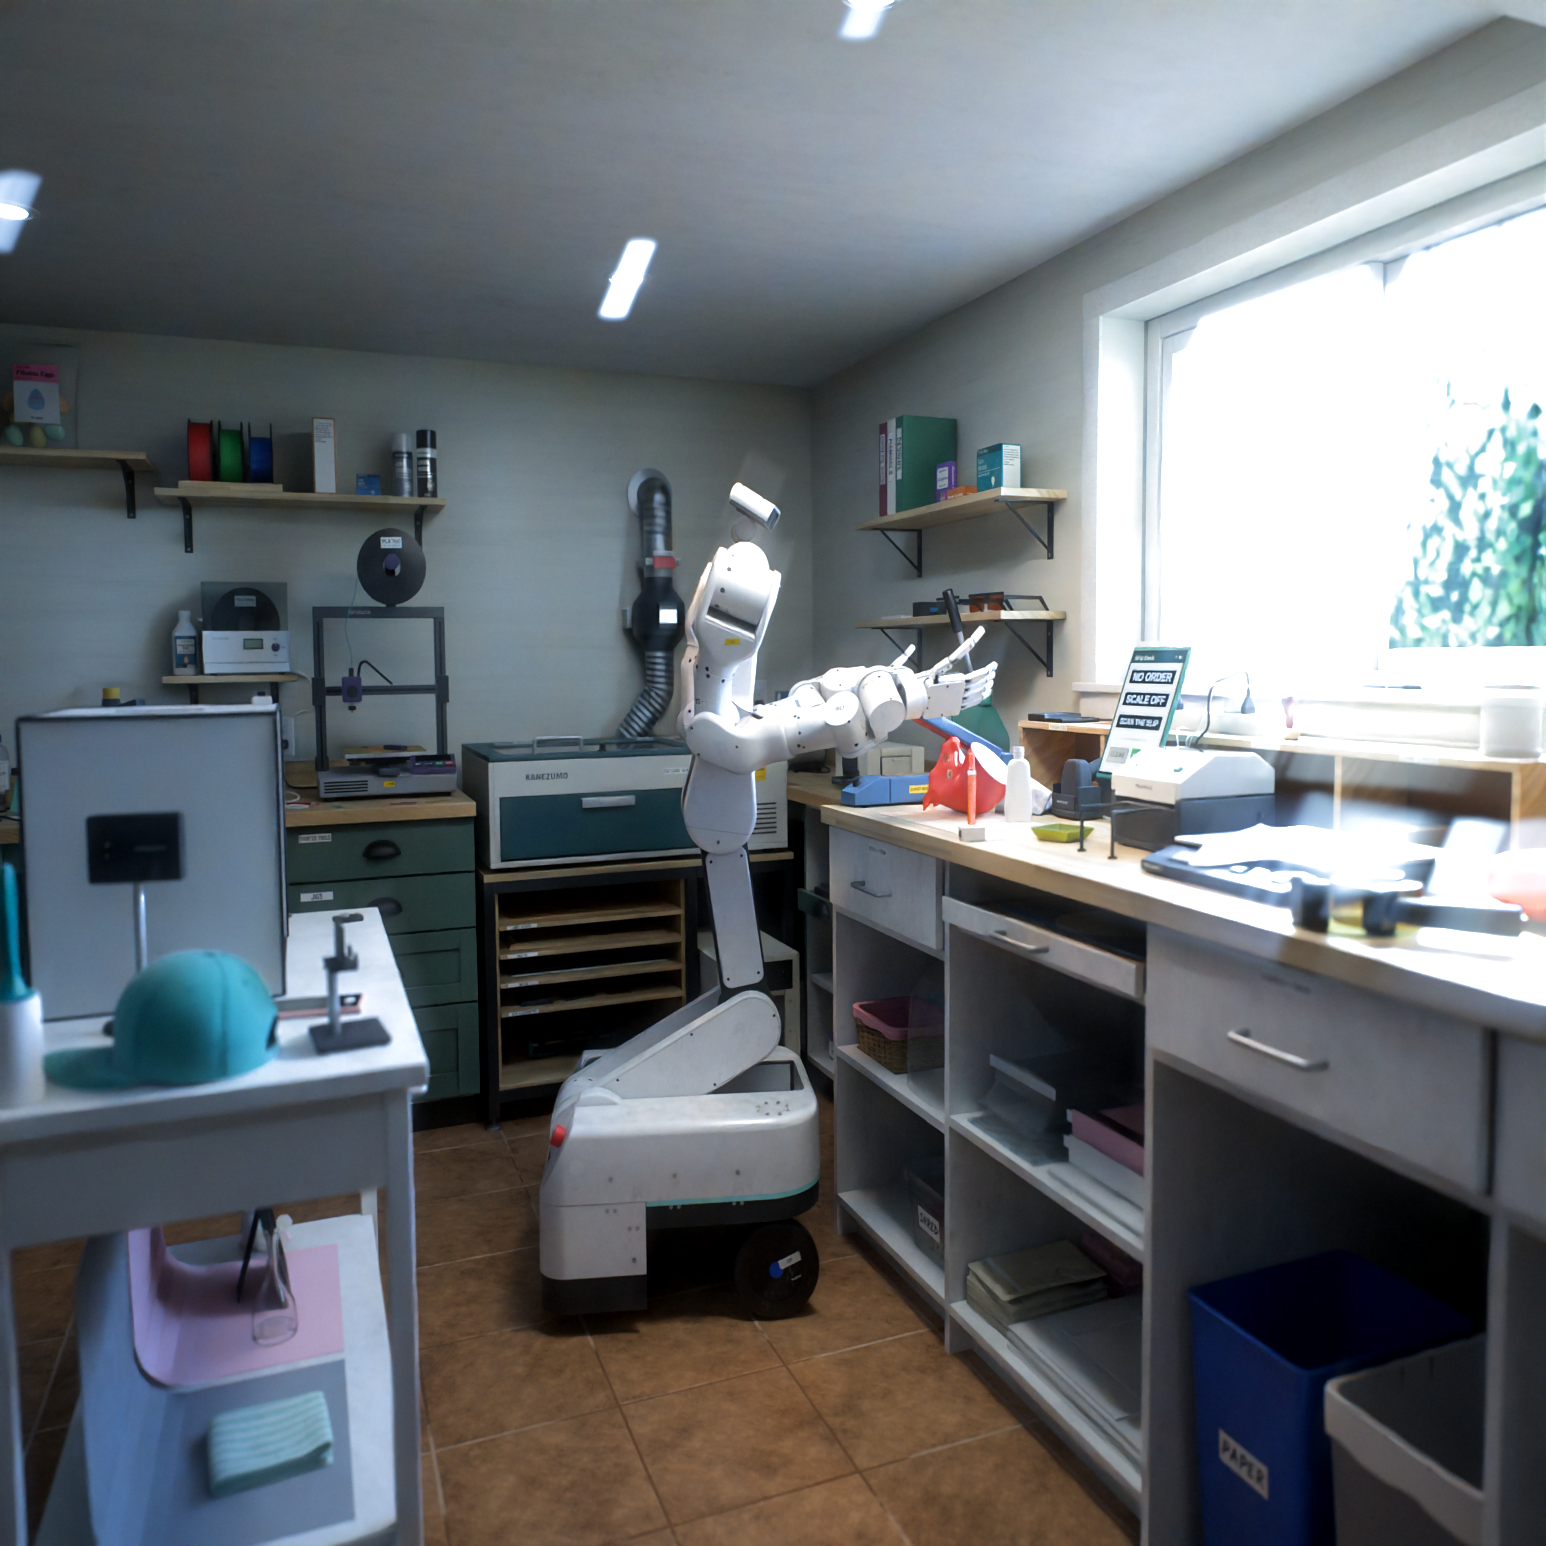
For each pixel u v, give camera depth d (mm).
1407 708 2149
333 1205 3056
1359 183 2205
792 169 2539
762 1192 2470
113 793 1643
